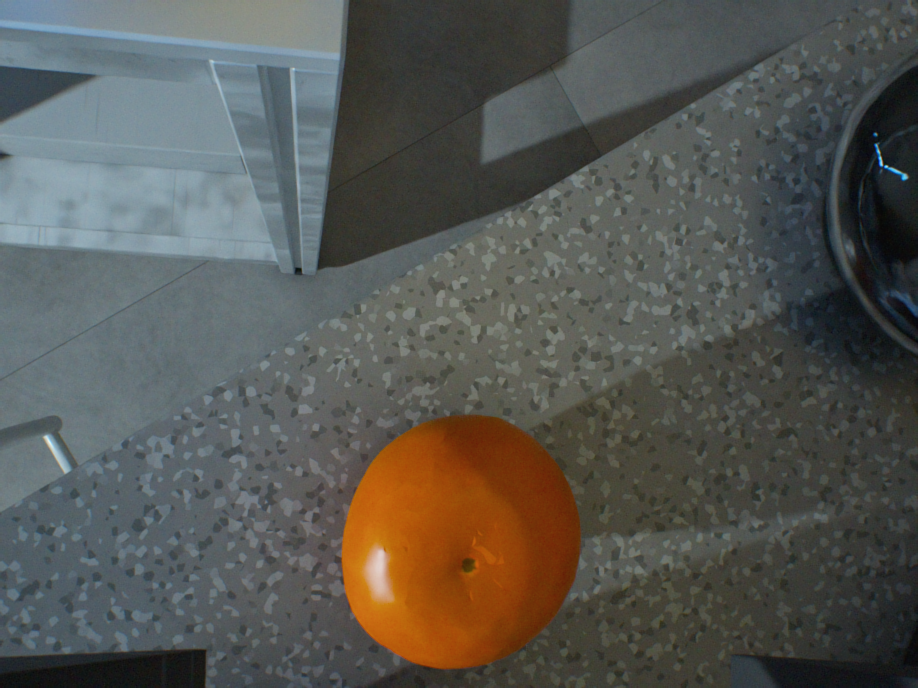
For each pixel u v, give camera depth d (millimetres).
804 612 293
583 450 286
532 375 285
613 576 286
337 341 278
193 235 1018
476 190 1212
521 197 1219
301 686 274
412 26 1209
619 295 290
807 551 294
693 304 292
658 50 1249
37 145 935
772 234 296
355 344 279
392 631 231
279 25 288
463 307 283
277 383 276
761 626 291
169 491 271
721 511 291
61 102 908
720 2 1262
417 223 1201
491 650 233
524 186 1220
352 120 1195
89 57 312
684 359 291
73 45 293
